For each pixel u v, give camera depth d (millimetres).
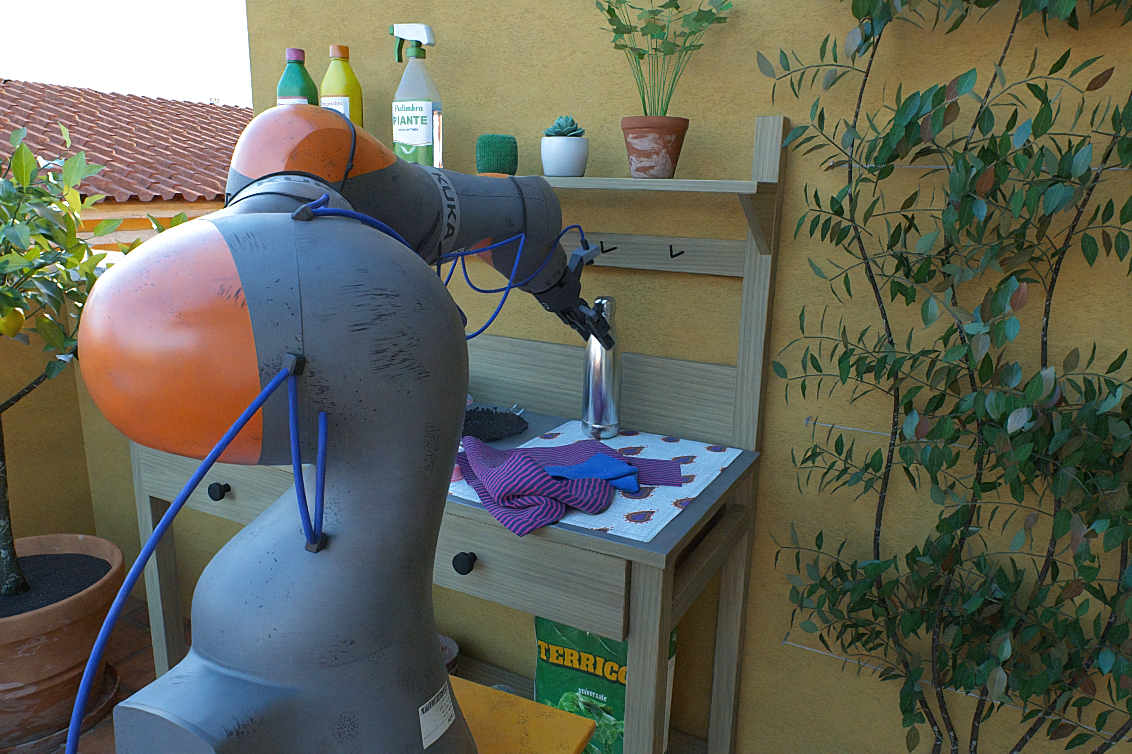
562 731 698
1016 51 1132
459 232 1058
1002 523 1268
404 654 557
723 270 1364
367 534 522
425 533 552
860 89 1196
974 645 1327
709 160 1371
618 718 1434
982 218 1017
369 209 947
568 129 1341
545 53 1475
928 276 1192
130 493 2408
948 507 1234
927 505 1317
